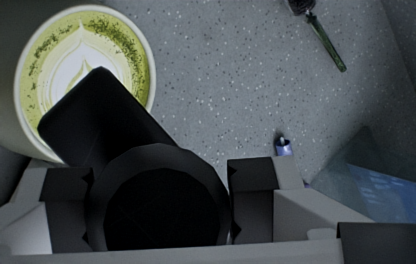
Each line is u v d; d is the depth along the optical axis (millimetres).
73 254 121
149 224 143
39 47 376
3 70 376
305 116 587
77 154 191
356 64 610
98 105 191
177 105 515
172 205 143
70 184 159
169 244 144
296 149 588
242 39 537
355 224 125
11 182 454
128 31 404
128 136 193
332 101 601
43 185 159
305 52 575
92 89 190
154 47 496
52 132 190
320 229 138
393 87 642
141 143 194
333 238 135
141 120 193
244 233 158
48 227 156
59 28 380
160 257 119
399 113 653
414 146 674
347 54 602
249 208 156
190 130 525
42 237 154
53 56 381
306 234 137
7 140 403
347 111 614
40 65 378
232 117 545
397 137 657
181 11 503
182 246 145
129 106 192
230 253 119
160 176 143
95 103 191
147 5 487
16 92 370
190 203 144
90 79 191
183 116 519
